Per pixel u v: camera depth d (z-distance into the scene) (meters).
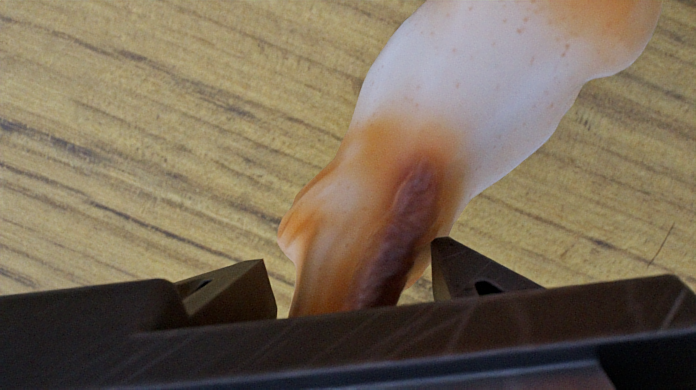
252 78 0.220
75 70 0.227
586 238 0.217
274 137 0.223
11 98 0.231
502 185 0.217
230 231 0.231
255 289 0.089
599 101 0.209
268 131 0.223
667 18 0.202
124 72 0.225
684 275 0.216
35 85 0.229
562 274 0.221
